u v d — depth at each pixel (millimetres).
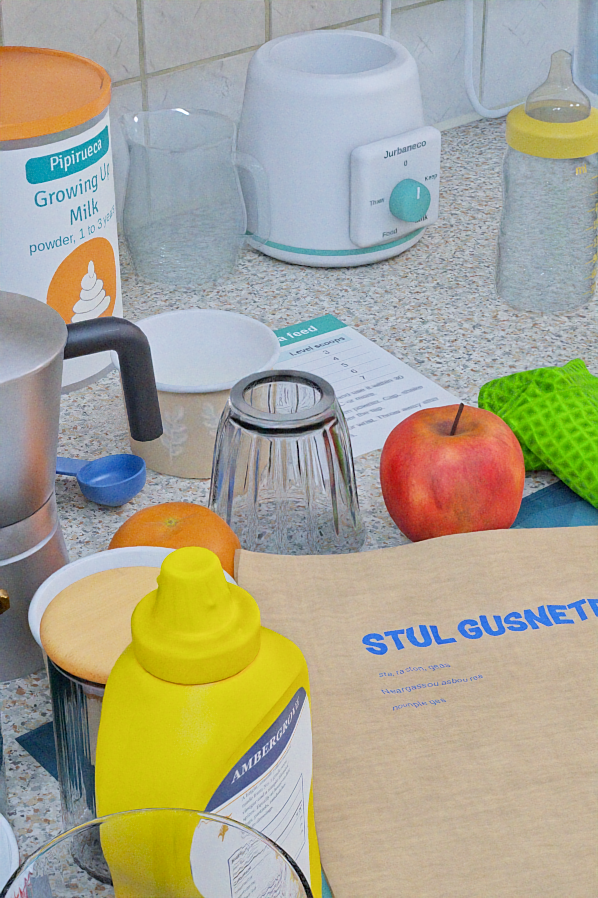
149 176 1241
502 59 1409
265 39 1256
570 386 948
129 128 1212
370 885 706
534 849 723
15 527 794
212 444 957
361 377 1061
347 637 833
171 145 1241
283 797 609
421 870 713
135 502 949
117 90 1194
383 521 933
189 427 949
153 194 1248
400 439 876
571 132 1069
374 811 742
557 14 1428
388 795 750
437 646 833
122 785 567
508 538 875
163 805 562
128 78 1196
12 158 967
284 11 1255
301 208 1158
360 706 799
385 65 1148
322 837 729
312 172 1146
